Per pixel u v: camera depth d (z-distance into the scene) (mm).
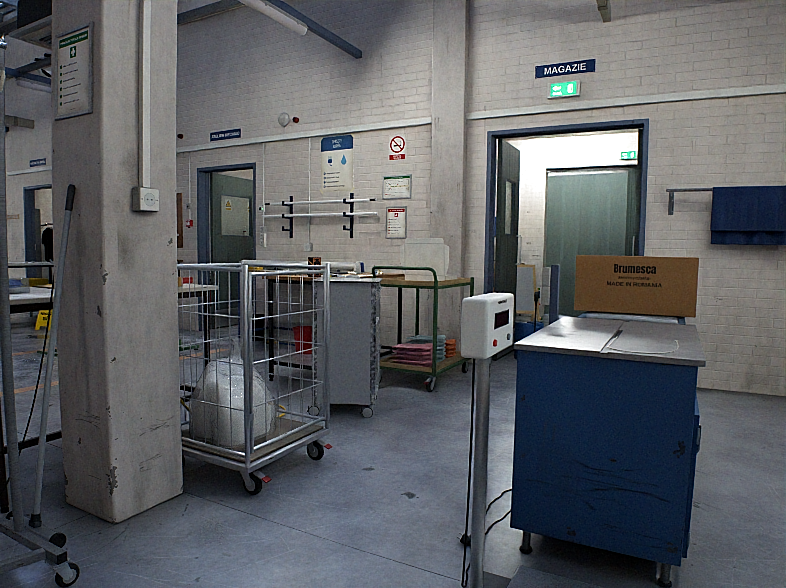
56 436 2228
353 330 3369
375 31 5456
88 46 1877
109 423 1966
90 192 1924
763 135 3953
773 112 3910
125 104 1952
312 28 4800
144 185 2017
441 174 5124
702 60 4110
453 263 5126
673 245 4306
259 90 6220
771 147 3934
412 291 5451
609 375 1673
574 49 4562
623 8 4352
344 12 5614
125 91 1948
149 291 2095
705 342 4239
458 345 5158
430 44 5183
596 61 4485
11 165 8929
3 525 1700
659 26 4236
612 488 1688
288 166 6087
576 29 4541
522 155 9081
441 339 4411
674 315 2667
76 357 2032
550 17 4636
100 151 1884
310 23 4765
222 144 6491
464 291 5188
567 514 1761
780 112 3888
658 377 1606
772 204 3816
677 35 4179
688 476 1581
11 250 9081
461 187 5039
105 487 2002
